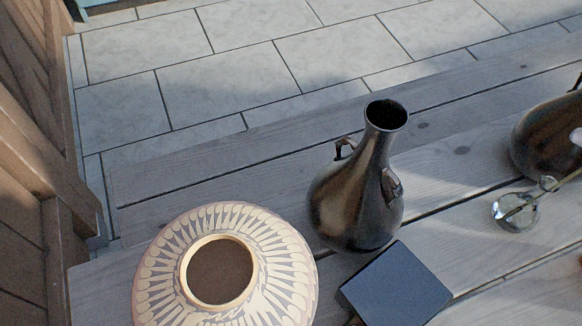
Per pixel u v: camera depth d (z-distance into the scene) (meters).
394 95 1.169
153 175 0.998
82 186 1.273
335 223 0.480
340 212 0.470
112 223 1.395
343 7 2.135
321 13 2.102
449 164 0.657
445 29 2.040
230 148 1.050
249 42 1.959
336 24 2.052
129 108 1.701
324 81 1.811
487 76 1.220
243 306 0.413
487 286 1.287
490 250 0.572
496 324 0.514
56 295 0.896
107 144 1.590
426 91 1.180
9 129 0.878
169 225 0.501
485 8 2.148
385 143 0.390
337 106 1.141
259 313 0.417
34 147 0.985
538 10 2.144
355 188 0.447
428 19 2.086
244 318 0.412
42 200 1.035
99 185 1.481
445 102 1.160
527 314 0.522
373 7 2.138
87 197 1.288
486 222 0.597
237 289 0.529
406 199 0.618
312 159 1.033
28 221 0.927
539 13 2.129
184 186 0.986
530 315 0.521
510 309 0.525
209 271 0.541
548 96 1.175
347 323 0.480
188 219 0.496
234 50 1.924
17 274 0.805
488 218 0.601
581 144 0.433
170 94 1.751
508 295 0.536
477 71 1.232
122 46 1.929
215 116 1.682
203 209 0.509
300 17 2.079
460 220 0.599
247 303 0.414
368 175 0.432
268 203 0.610
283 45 1.951
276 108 1.714
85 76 1.808
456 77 1.216
